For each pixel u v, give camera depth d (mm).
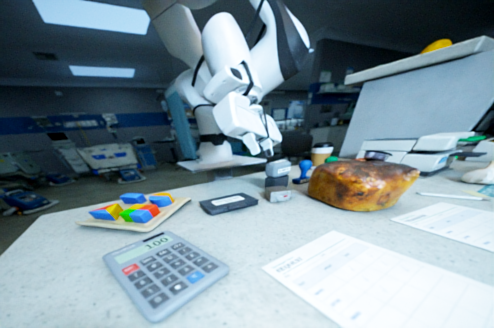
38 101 4045
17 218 2250
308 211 327
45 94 4030
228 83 297
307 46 330
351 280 174
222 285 184
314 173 359
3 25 2119
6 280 219
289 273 190
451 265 183
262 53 339
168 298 160
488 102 445
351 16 2568
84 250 268
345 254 210
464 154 411
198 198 449
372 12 2518
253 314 152
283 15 298
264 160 739
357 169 285
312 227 274
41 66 3235
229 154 784
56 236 319
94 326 154
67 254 262
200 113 648
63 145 4286
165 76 4324
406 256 198
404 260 193
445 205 301
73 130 4600
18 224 2058
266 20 312
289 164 416
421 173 457
